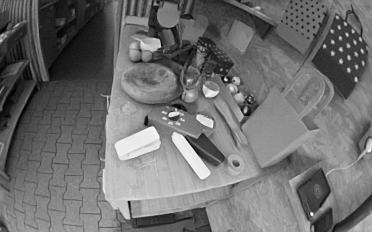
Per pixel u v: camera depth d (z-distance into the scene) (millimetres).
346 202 190
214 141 450
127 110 442
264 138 418
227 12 842
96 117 1403
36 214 636
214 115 530
